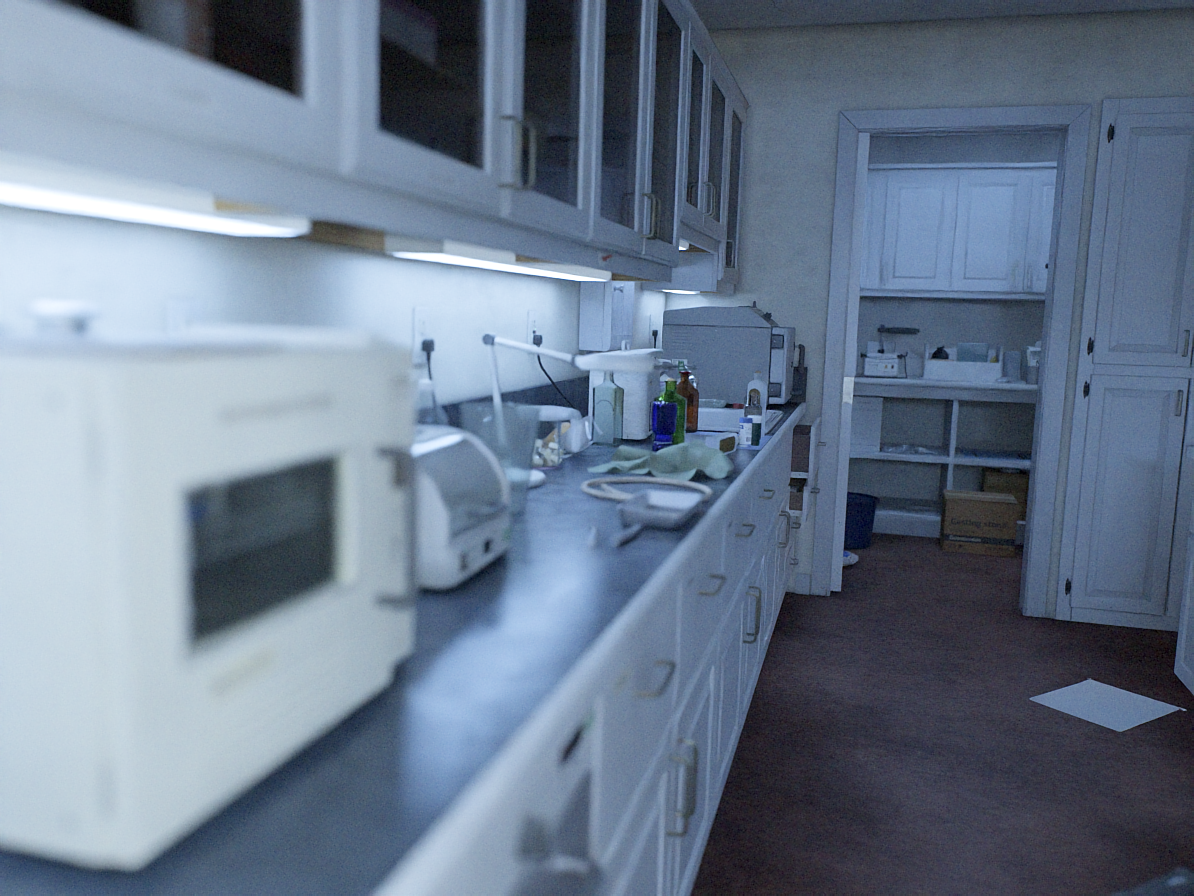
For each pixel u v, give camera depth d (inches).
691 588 68.02
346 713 35.79
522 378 107.75
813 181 171.02
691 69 121.28
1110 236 158.89
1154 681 140.46
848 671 140.51
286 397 29.70
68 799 25.10
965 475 246.45
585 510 73.73
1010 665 145.11
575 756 41.27
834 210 170.04
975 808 102.03
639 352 112.47
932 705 129.02
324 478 37.30
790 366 162.03
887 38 165.41
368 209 48.35
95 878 25.24
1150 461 161.16
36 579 24.58
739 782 106.04
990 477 226.71
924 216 230.40
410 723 35.09
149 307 51.51
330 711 33.33
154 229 51.52
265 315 61.36
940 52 163.59
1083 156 159.36
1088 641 157.35
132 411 23.67
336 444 32.58
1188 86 155.14
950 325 243.85
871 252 234.27
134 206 41.38
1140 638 159.72
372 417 34.76
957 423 245.53
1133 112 156.81
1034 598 168.95
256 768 29.47
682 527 68.83
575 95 81.05
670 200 120.23
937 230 230.15
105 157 31.82
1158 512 162.18
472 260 78.11
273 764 31.69
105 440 23.55
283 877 25.49
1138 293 158.81
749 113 172.45
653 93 102.29
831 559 177.61
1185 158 155.01
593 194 83.22
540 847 34.66
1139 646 155.69
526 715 36.07
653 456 90.90
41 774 25.25
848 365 175.03
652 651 55.96
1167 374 159.80
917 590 184.06
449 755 32.67
